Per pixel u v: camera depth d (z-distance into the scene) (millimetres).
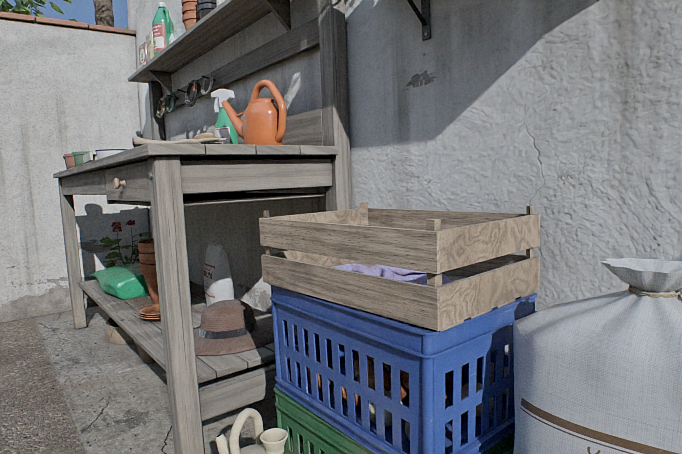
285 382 1055
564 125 864
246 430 1370
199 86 2042
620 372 572
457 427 750
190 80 2283
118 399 1592
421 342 692
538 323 699
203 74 2153
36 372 1840
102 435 1355
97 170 1555
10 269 2589
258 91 1356
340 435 892
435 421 712
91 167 1490
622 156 788
